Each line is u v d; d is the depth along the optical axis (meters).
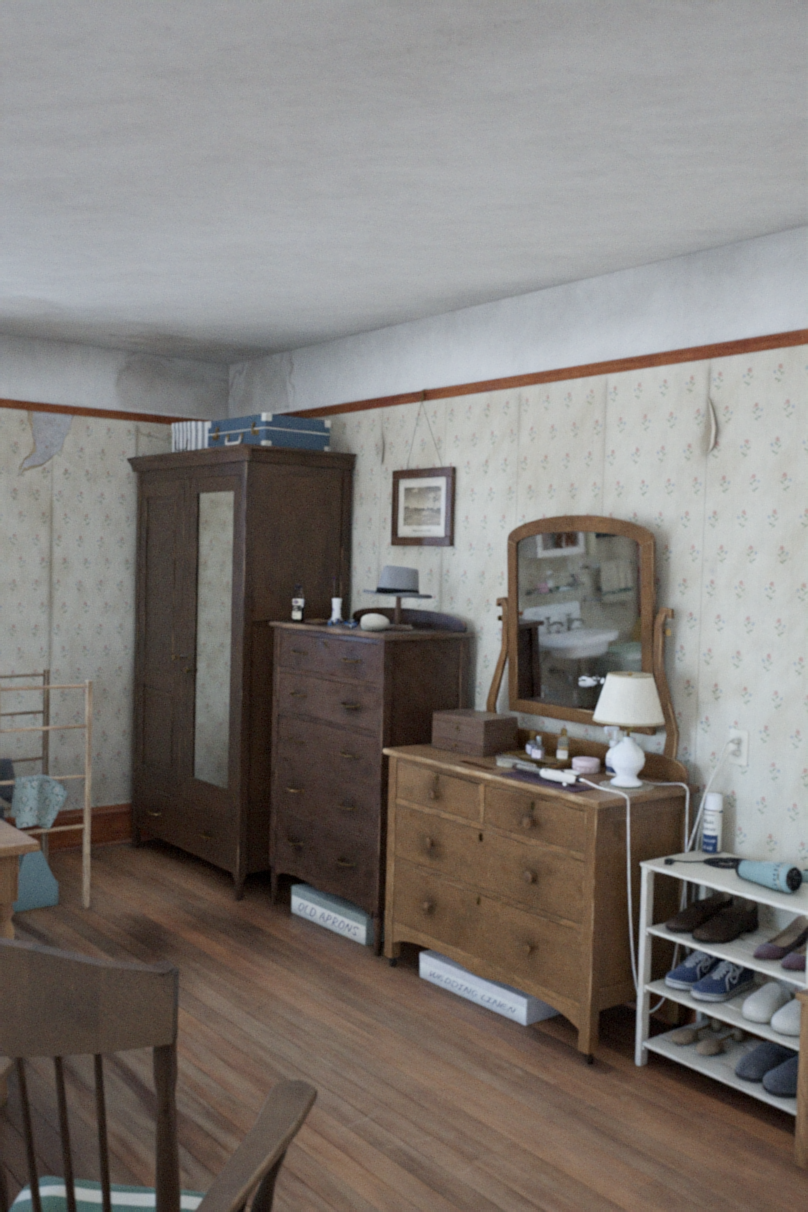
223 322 5.223
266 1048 3.627
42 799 4.892
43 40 2.375
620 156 2.961
